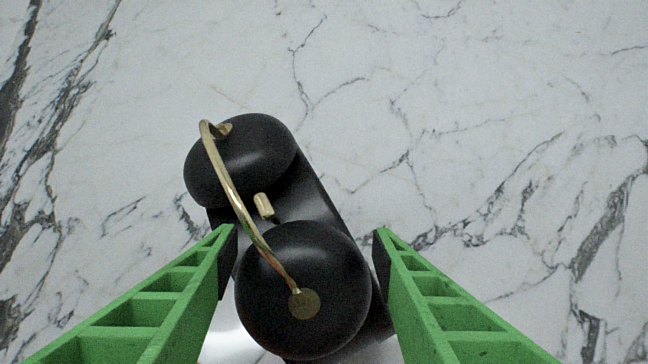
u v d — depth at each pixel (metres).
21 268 0.256
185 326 0.083
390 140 0.288
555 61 0.314
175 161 0.287
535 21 0.334
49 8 0.364
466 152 0.281
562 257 0.246
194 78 0.320
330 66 0.321
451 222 0.258
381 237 0.129
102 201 0.275
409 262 0.116
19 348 0.234
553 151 0.279
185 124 0.301
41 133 0.302
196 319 0.091
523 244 0.250
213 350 0.229
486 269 0.244
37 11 0.362
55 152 0.294
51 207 0.274
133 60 0.331
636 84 0.301
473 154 0.280
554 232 0.253
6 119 0.309
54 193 0.279
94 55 0.336
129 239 0.262
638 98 0.296
